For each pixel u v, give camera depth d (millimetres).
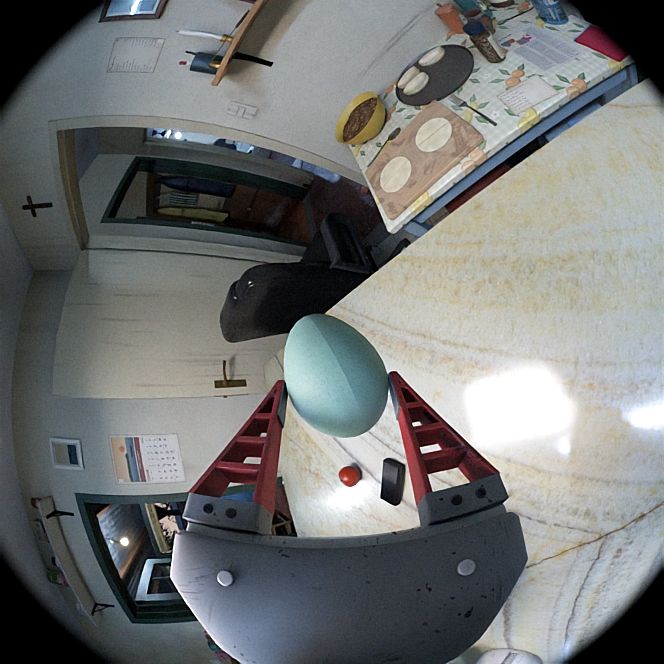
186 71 395
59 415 728
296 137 833
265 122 726
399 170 595
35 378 667
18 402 524
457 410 410
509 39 196
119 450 916
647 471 95
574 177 206
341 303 715
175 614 557
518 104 286
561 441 242
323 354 122
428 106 481
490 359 364
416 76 469
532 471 271
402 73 536
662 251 101
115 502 758
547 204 260
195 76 430
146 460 996
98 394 789
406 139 565
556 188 239
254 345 1403
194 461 1164
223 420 1367
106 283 978
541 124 302
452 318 429
